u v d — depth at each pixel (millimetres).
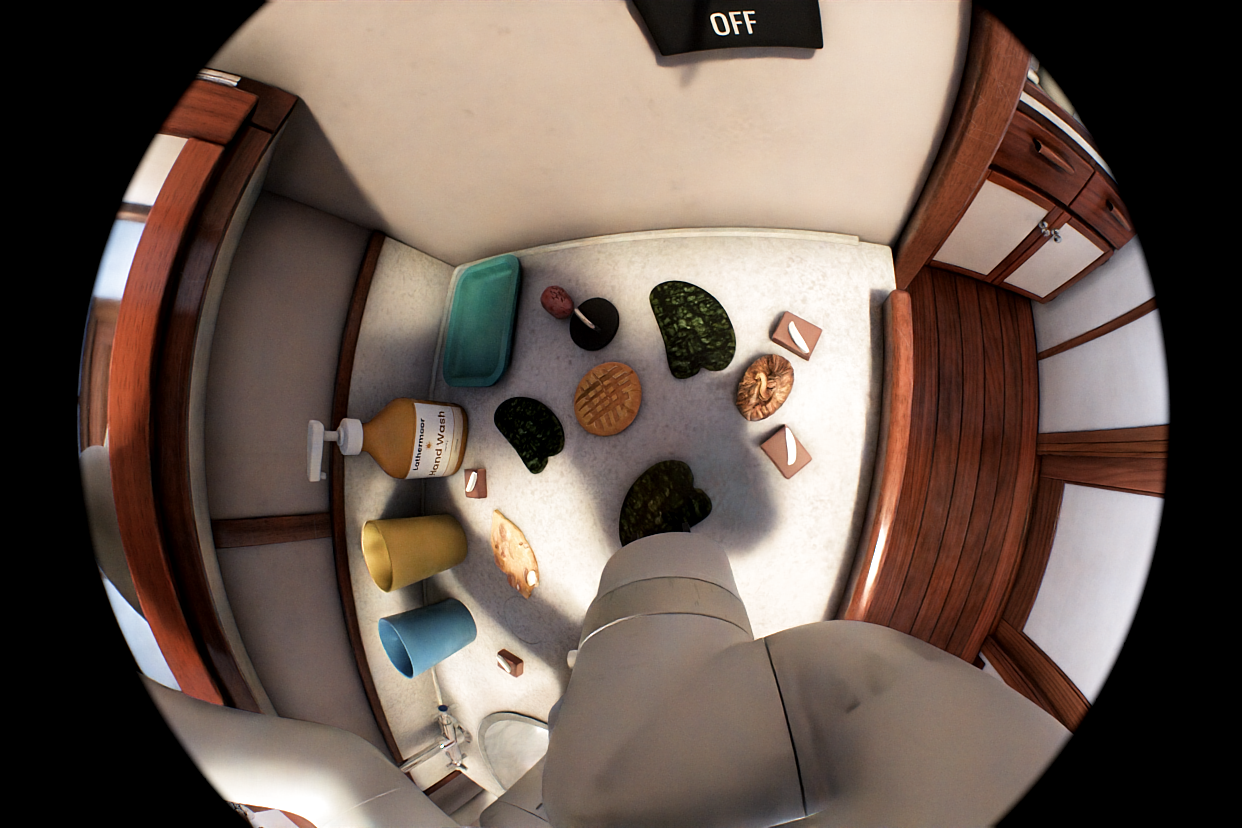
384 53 64
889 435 165
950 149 70
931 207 115
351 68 64
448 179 195
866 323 194
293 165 121
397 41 60
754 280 230
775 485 218
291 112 67
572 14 68
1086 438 266
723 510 232
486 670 327
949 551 704
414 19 50
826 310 207
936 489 753
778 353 222
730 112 121
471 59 88
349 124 108
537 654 295
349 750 69
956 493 715
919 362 798
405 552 260
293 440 225
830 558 197
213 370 134
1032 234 281
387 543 247
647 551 165
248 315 160
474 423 338
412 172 179
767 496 220
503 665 293
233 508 157
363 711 254
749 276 232
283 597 196
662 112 131
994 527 621
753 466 226
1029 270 393
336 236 227
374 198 203
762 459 223
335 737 70
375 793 55
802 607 202
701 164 170
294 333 212
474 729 345
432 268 342
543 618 292
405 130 132
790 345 208
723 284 240
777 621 208
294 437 226
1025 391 580
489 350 330
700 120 132
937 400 769
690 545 164
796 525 210
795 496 212
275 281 179
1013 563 551
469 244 313
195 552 60
